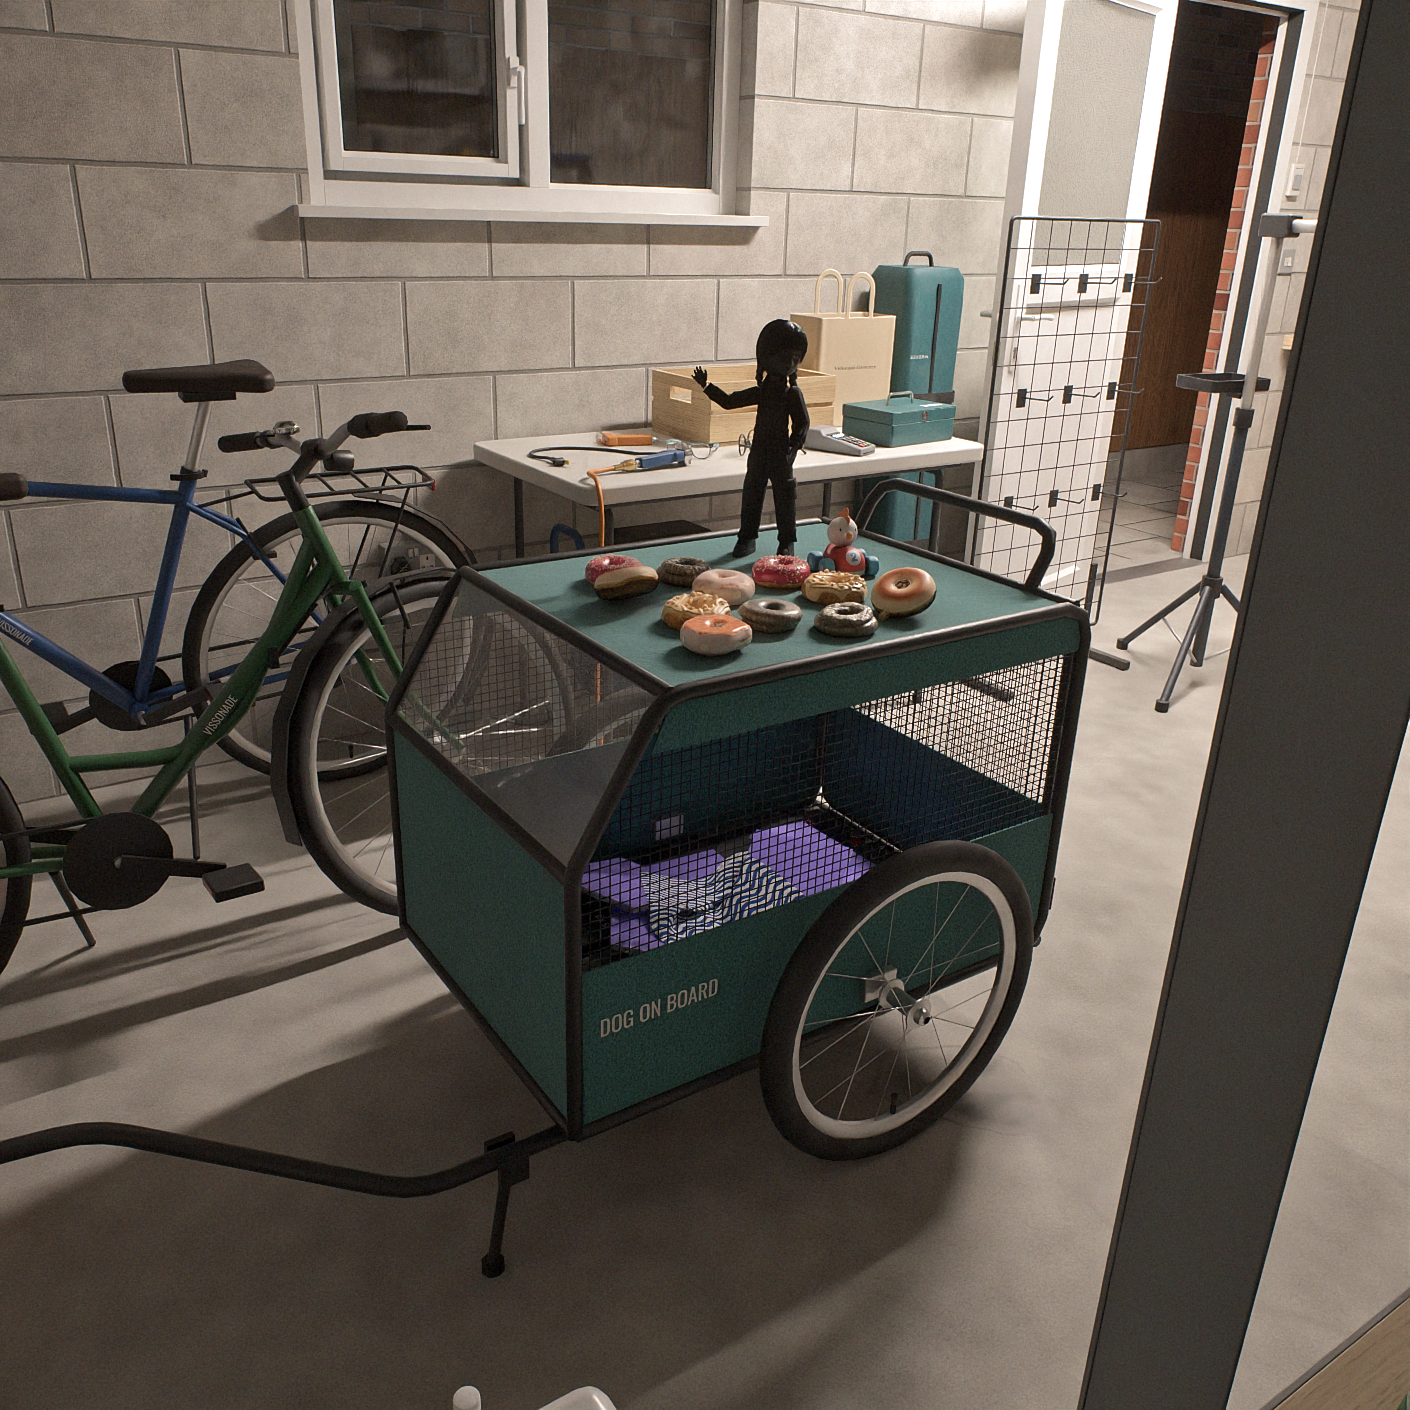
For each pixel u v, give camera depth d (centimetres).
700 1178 178.8
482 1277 161.3
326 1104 191.1
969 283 387.6
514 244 301.8
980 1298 160.5
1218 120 618.7
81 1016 209.6
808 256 350.7
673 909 192.7
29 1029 206.0
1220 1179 26.5
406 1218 170.3
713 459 297.2
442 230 291.0
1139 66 378.9
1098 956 235.5
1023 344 370.9
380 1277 160.8
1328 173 20.7
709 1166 181.1
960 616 173.3
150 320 262.9
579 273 313.7
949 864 168.6
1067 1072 203.3
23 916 199.4
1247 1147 25.8
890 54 343.8
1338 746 22.5
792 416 190.7
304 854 263.1
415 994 218.1
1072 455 417.4
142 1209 170.4
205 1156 144.1
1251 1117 25.6
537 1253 165.2
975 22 356.2
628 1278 161.8
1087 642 182.3
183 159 256.5
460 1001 183.1
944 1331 155.6
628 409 334.6
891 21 340.5
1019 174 343.8
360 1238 166.8
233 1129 185.4
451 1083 196.5
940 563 199.1
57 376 256.7
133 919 237.9
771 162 334.1
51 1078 194.9
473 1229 168.8
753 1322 156.0
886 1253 166.9
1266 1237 25.8
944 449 318.9
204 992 216.9
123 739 288.6
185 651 260.9
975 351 398.6
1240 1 418.0
